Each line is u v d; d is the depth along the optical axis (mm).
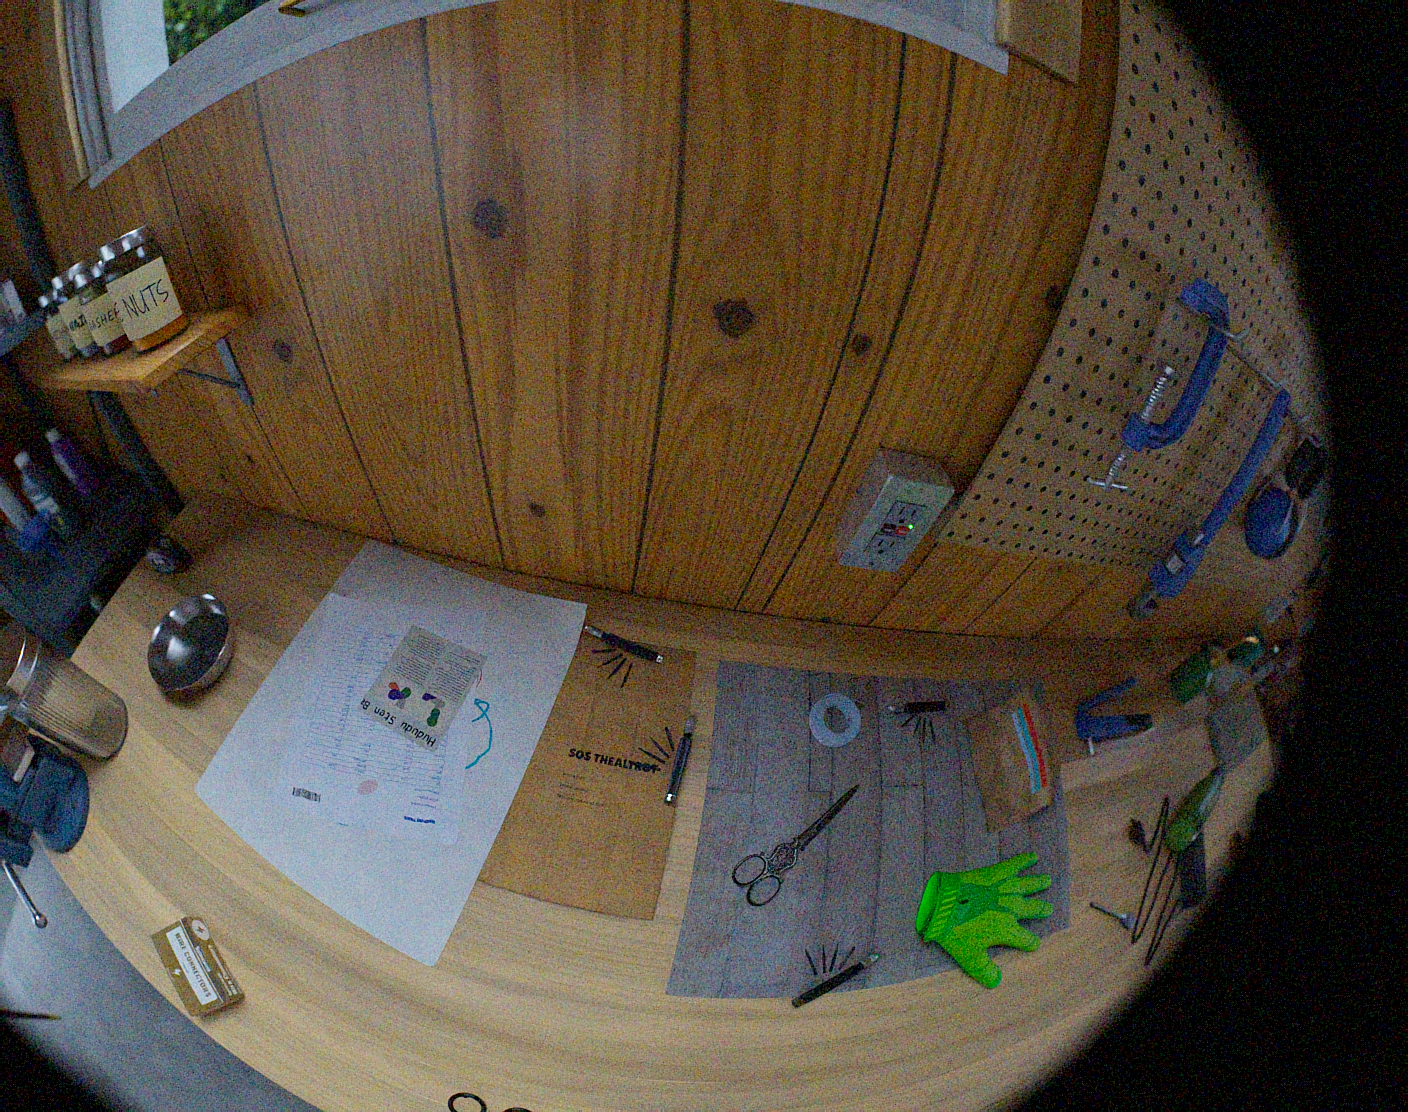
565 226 275
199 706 414
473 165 256
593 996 223
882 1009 152
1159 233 86
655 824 344
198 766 357
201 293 383
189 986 147
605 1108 127
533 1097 138
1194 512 168
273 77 214
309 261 334
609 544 493
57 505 589
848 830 308
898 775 337
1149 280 111
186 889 244
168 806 310
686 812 353
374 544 615
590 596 547
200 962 173
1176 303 101
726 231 249
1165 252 90
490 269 310
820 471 354
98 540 640
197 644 467
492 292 323
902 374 272
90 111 223
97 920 164
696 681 457
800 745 386
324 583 564
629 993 223
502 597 548
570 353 345
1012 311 205
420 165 261
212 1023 132
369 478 527
